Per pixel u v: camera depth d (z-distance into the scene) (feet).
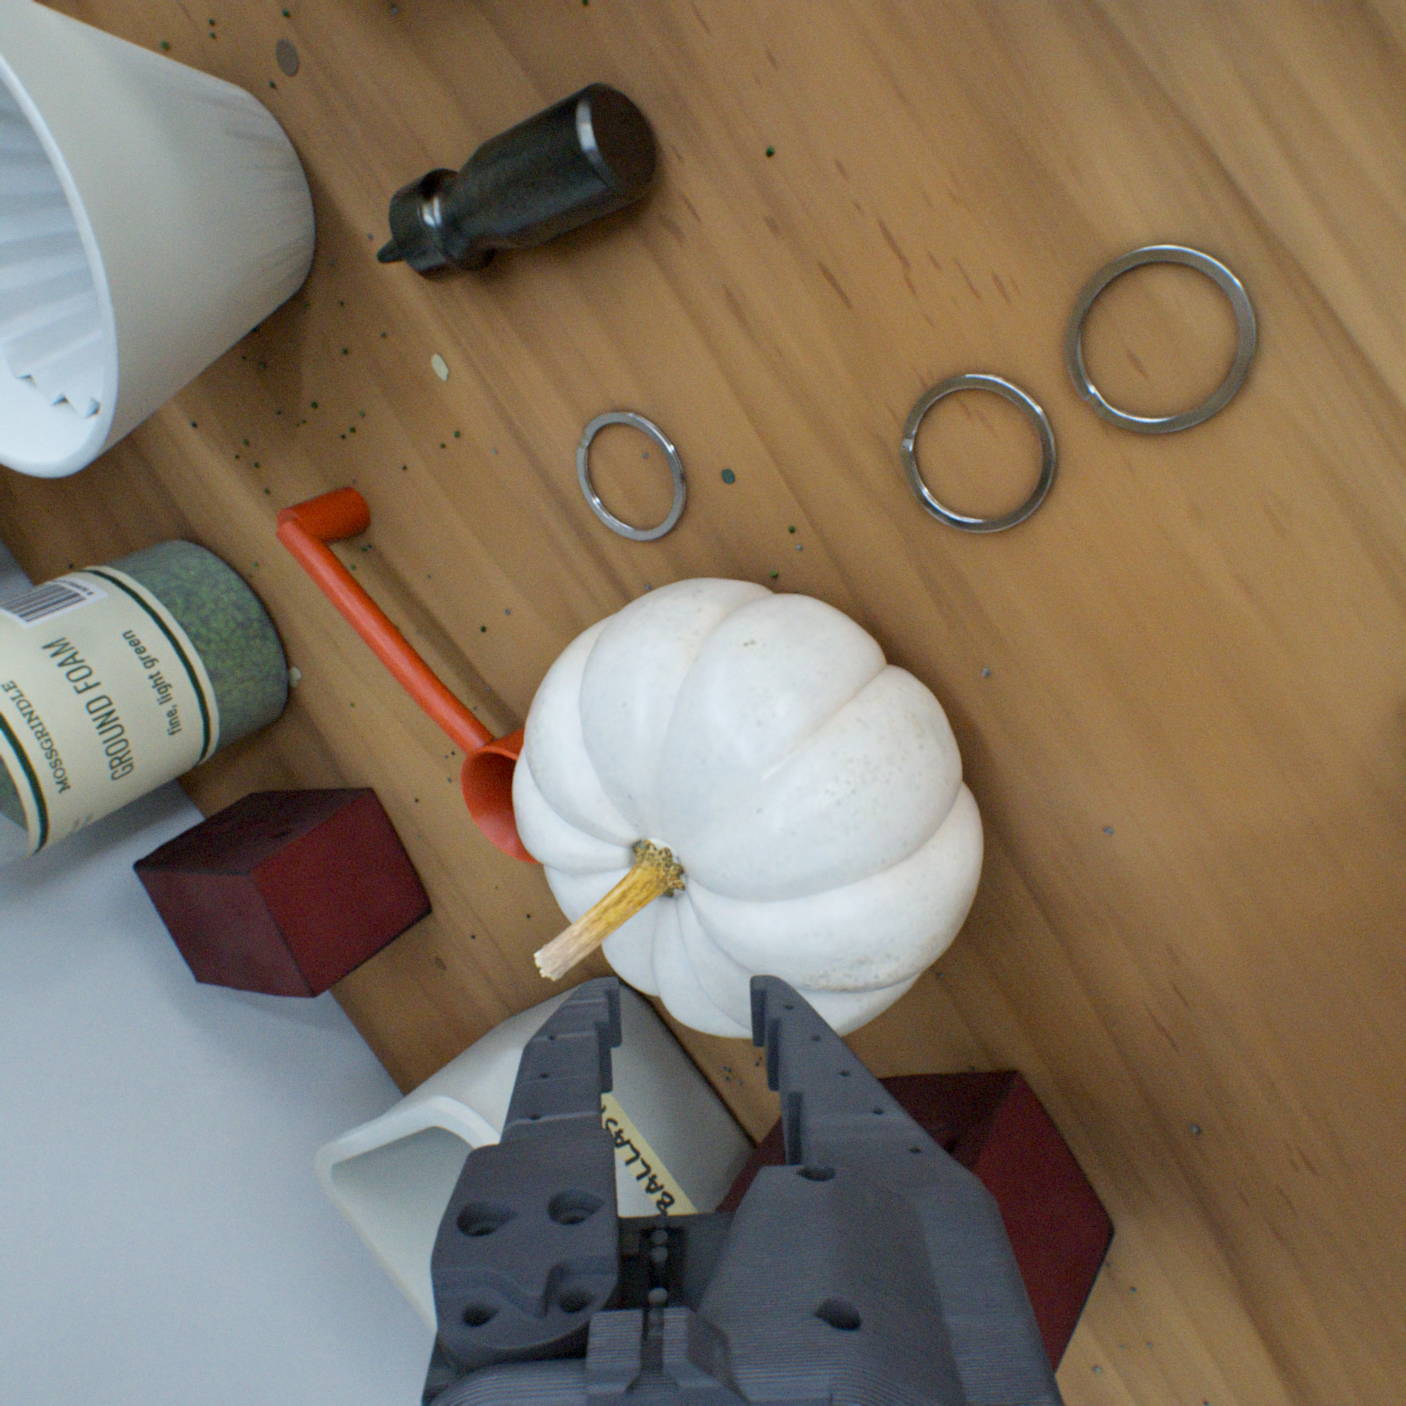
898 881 0.754
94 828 1.514
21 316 1.006
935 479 0.801
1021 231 0.703
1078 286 0.699
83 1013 1.433
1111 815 0.842
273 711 1.342
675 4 0.757
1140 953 0.880
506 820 1.136
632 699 0.778
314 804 1.349
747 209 0.791
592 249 0.870
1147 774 0.812
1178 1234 0.980
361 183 0.962
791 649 0.766
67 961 1.442
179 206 0.841
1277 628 0.724
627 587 0.998
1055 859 0.883
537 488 1.004
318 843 1.278
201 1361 1.386
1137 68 0.637
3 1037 1.373
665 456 0.906
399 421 1.058
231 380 1.159
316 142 0.968
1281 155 0.619
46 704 1.108
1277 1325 0.965
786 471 0.862
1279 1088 0.866
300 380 1.105
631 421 0.909
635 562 0.980
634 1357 0.367
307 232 0.998
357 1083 1.612
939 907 0.769
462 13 0.844
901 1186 0.488
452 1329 0.404
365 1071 1.624
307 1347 1.461
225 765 1.497
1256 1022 0.852
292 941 1.246
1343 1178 0.870
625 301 0.874
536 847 0.850
